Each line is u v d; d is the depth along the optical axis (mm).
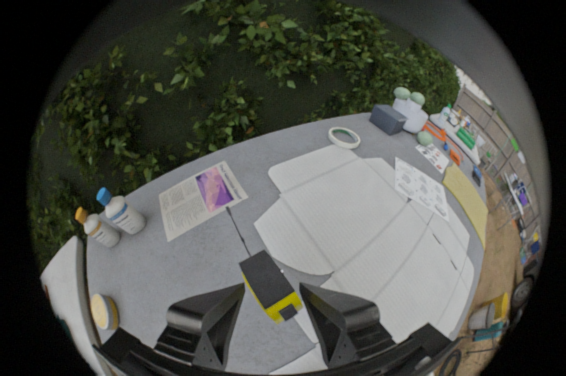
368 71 735
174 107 414
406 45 625
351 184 326
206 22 245
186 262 210
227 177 319
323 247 243
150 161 381
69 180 191
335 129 438
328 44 460
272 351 145
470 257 214
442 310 153
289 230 257
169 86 348
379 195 313
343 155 382
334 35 423
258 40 352
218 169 331
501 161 1676
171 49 224
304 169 341
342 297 75
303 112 776
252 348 146
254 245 241
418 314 162
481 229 259
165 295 170
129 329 104
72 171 196
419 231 263
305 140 411
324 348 63
